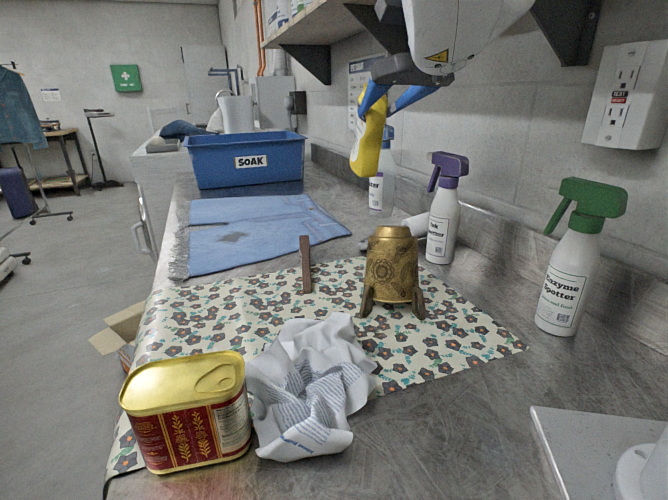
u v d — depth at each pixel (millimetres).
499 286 596
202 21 5024
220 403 289
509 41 589
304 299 569
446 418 358
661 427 329
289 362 365
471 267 663
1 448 1308
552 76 528
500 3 281
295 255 729
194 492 295
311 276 642
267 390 350
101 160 5252
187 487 299
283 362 359
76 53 4680
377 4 486
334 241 794
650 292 435
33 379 1637
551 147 549
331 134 1466
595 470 294
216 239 806
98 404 1497
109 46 4773
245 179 1290
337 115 1370
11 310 2186
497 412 363
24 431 1376
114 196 4710
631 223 458
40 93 4709
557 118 532
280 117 1895
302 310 538
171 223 931
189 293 594
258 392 361
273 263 697
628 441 318
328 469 312
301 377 398
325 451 312
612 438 321
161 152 1593
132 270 2667
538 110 560
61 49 4611
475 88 679
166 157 1577
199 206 1050
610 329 483
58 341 1896
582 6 457
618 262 473
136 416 277
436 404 374
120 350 1595
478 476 302
